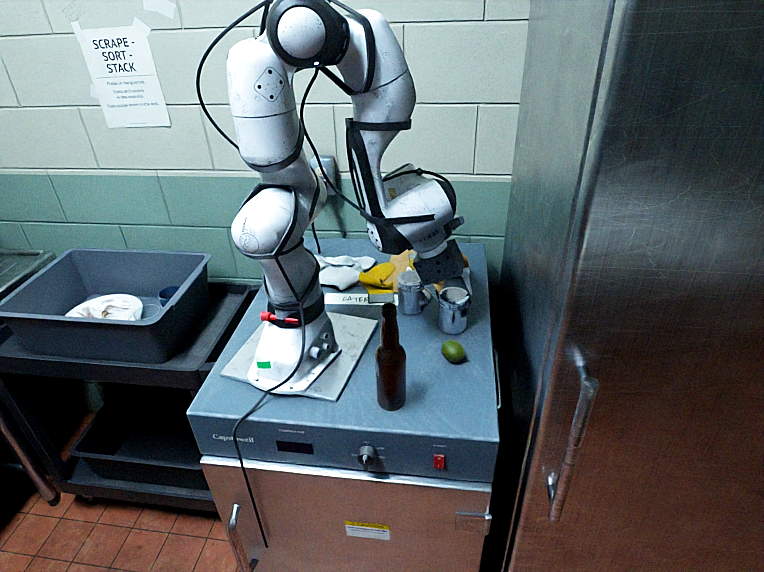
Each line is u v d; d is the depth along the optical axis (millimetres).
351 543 1156
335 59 770
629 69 535
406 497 1027
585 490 926
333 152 1501
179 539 1839
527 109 1168
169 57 1412
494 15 1244
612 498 928
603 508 948
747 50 509
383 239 943
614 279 677
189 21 1351
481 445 932
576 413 750
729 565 995
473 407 988
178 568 1749
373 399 1015
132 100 1495
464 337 1168
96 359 1515
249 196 933
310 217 958
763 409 764
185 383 1422
